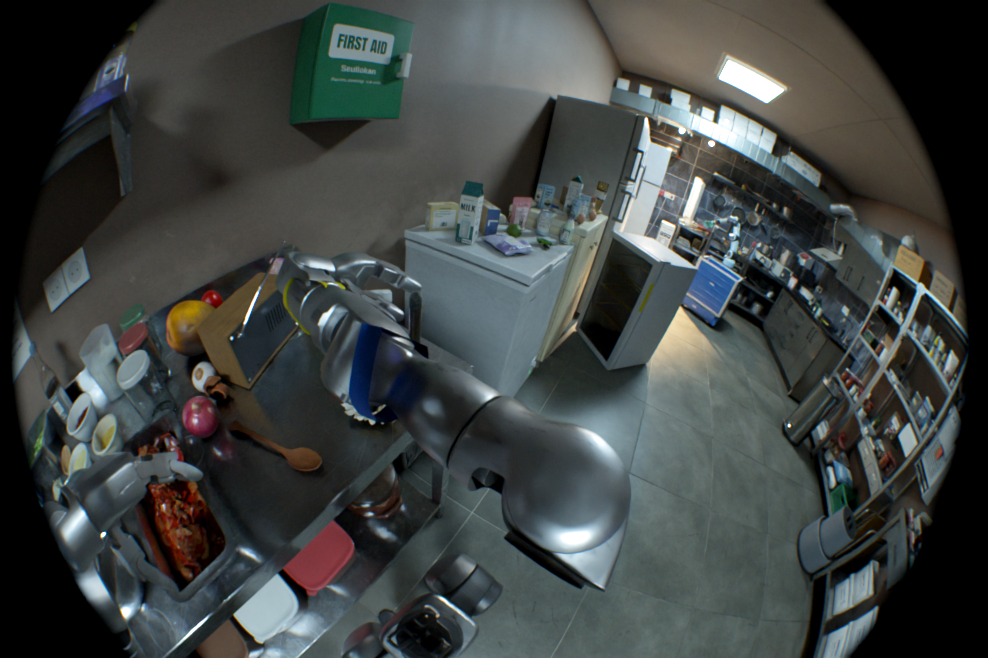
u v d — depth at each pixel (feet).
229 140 1.390
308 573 1.773
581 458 0.470
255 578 0.670
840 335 5.692
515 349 3.939
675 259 5.373
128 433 0.771
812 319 6.583
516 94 4.378
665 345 7.951
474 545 3.318
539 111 5.369
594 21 4.814
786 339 8.232
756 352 9.078
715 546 3.292
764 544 3.109
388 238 3.792
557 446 0.494
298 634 1.478
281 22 0.966
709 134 7.857
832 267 5.924
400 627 0.782
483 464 0.520
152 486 0.577
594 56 6.044
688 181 11.446
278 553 0.790
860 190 3.778
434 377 0.642
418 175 3.652
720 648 1.698
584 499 0.420
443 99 3.174
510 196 6.248
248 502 0.902
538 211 4.642
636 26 4.501
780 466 4.654
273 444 1.118
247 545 0.752
